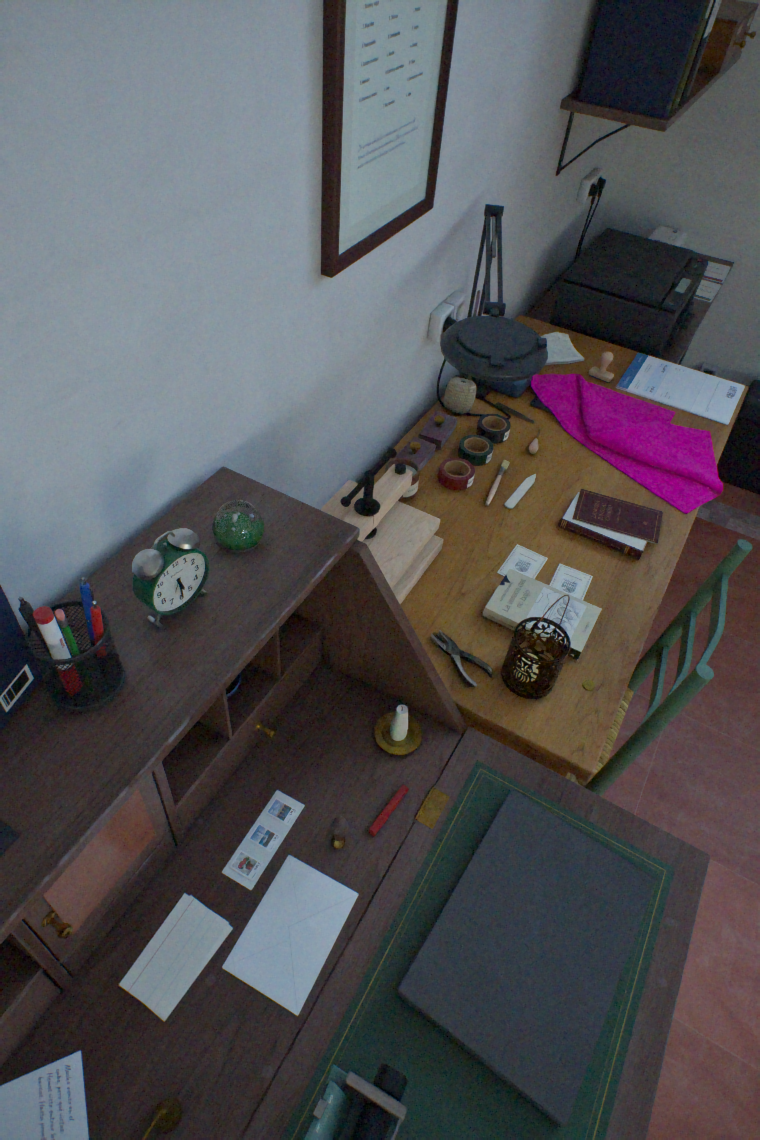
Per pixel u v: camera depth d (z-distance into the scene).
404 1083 0.785
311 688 1.227
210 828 1.052
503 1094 0.865
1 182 0.645
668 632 1.513
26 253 0.693
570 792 1.131
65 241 0.725
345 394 1.425
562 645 1.229
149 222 0.809
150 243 0.822
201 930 0.958
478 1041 0.876
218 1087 0.850
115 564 0.949
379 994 0.924
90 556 0.952
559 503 1.602
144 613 0.897
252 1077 0.858
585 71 1.782
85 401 0.833
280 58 0.888
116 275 0.798
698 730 2.117
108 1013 0.892
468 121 1.410
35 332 0.737
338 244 1.139
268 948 0.949
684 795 1.973
